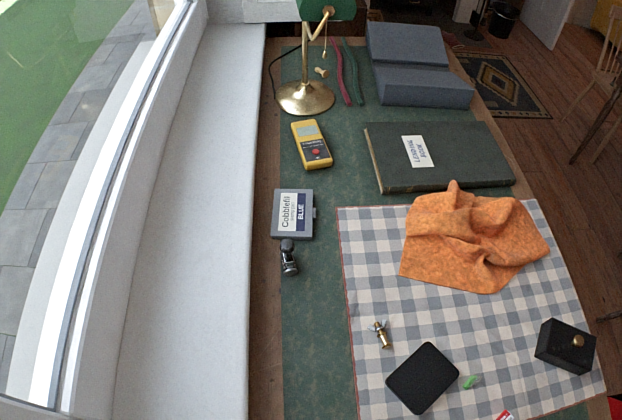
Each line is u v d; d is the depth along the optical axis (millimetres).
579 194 1724
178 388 444
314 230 695
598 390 474
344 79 1009
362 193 753
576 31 3185
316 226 701
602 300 1330
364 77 1019
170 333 494
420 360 525
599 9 2941
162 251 580
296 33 1237
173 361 468
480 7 2874
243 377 461
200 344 486
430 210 711
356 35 1278
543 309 585
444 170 763
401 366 520
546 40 2790
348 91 973
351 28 1252
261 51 976
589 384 486
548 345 504
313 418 484
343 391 511
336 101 944
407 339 562
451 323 577
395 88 889
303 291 617
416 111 927
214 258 576
